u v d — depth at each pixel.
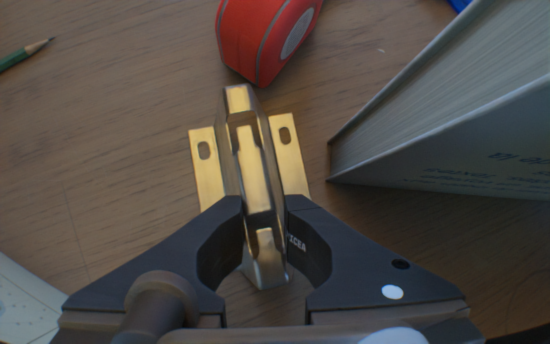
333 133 0.208
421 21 0.231
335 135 0.184
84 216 0.186
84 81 0.203
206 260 0.104
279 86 0.211
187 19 0.217
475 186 0.163
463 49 0.071
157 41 0.212
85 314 0.067
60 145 0.193
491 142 0.078
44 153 0.191
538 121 0.059
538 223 0.206
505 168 0.109
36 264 0.178
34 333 0.124
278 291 0.186
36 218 0.183
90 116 0.198
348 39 0.222
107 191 0.190
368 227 0.197
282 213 0.165
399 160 0.113
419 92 0.093
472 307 0.192
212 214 0.123
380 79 0.218
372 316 0.068
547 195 0.178
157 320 0.054
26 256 0.178
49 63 0.203
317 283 0.111
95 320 0.065
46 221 0.183
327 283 0.079
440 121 0.080
